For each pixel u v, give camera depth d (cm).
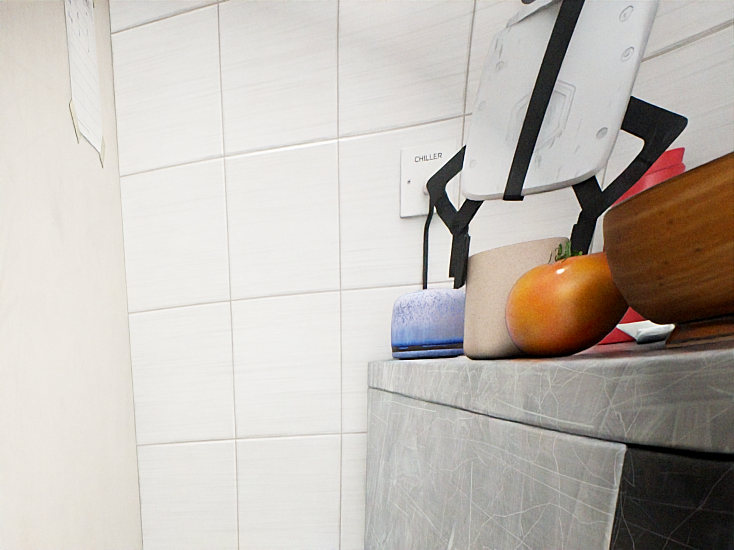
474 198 42.3
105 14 79.8
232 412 92.4
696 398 20.7
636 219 26.2
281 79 78.0
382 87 74.8
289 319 86.3
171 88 82.2
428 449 53.4
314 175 80.1
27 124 51.0
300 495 92.6
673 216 24.8
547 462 30.5
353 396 86.5
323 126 78.1
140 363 94.4
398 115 75.1
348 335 84.5
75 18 64.9
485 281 43.2
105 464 78.6
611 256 28.4
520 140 38.8
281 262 84.5
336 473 90.2
